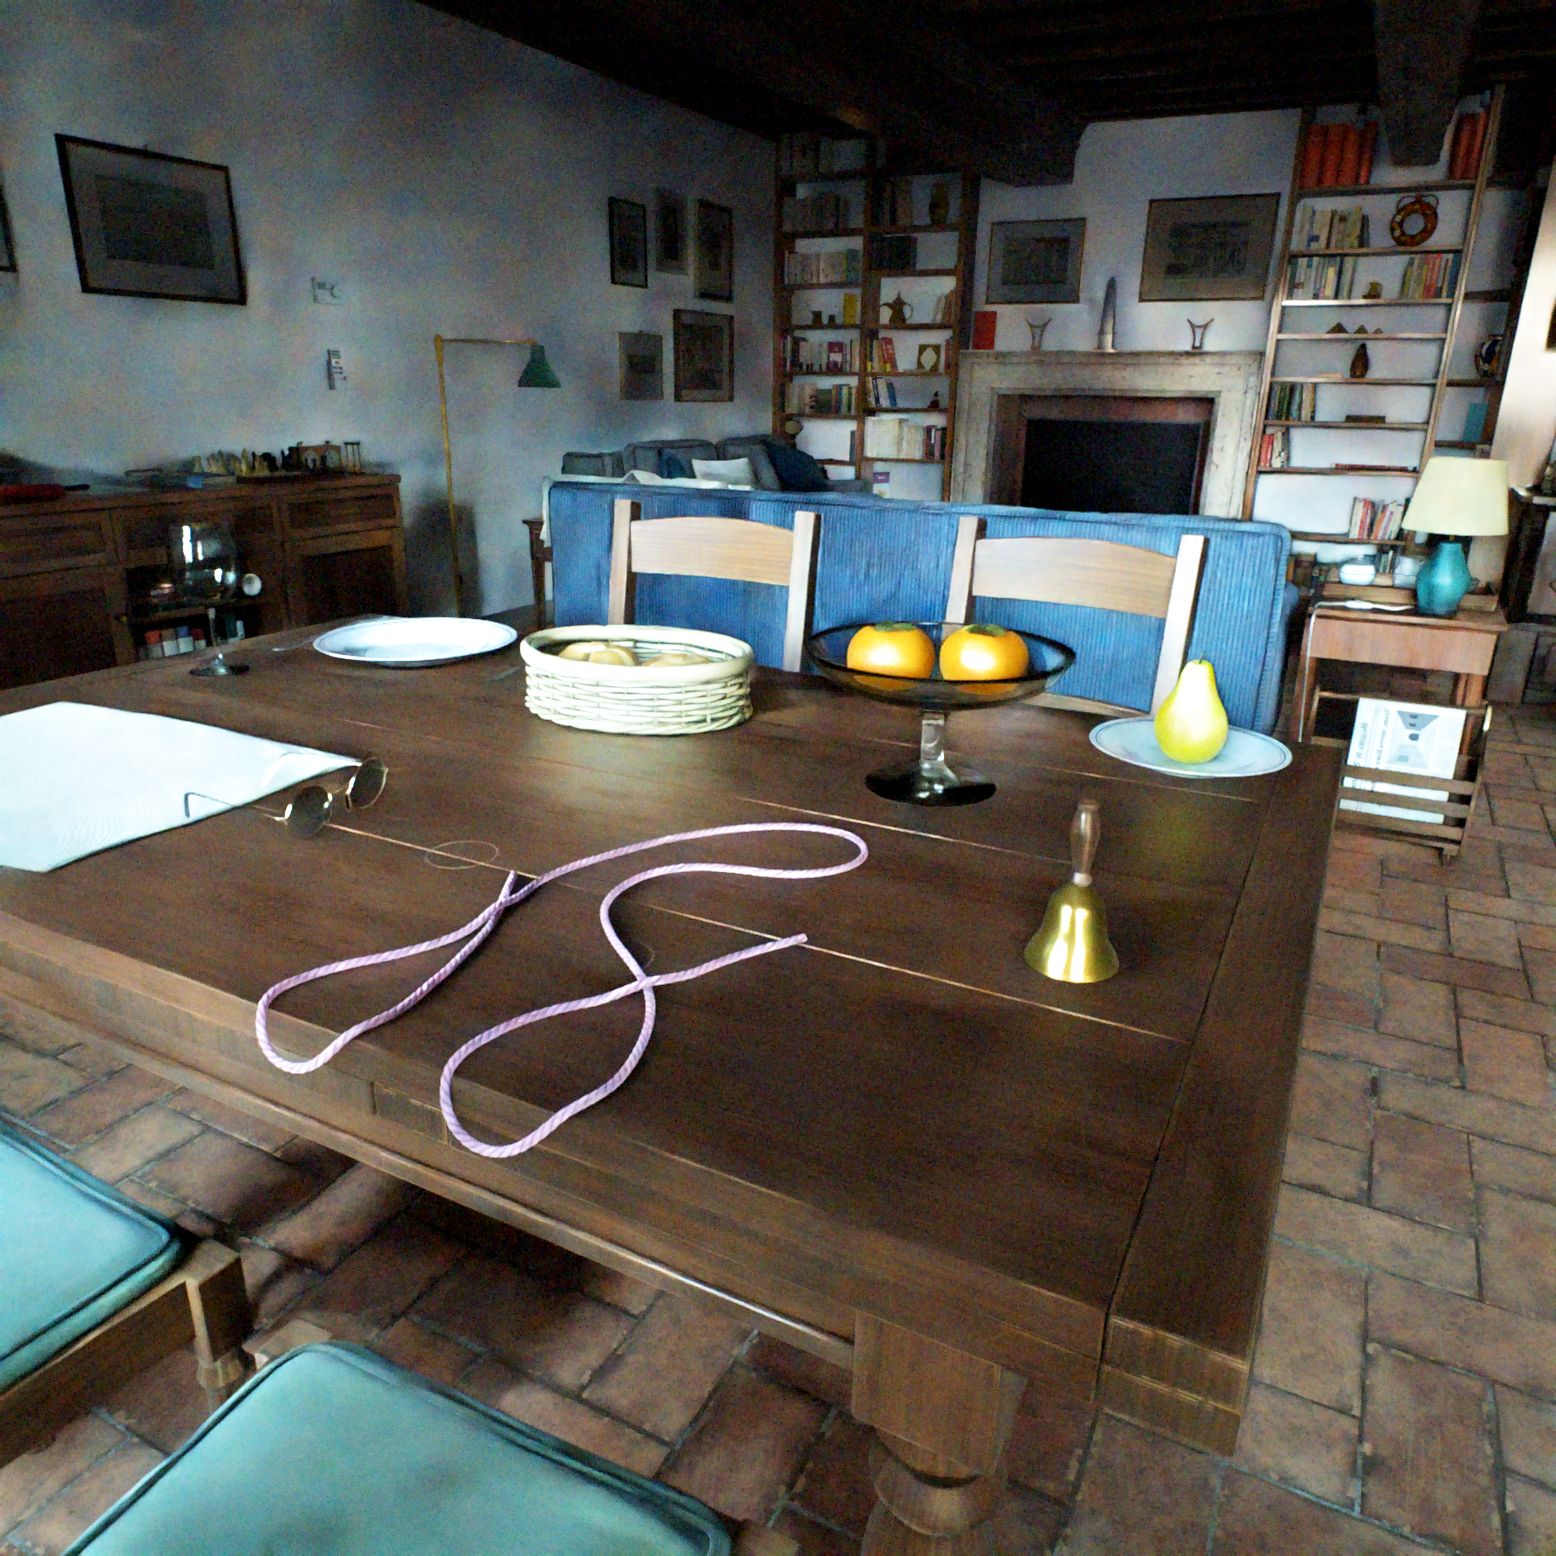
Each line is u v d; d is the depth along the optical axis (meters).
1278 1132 0.564
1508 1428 1.299
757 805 0.993
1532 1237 1.595
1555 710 4.292
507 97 4.759
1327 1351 1.399
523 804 0.987
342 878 0.835
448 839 0.909
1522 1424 1.304
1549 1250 1.571
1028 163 5.493
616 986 0.691
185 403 3.718
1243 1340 0.440
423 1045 0.627
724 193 6.328
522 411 5.159
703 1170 0.533
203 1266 0.926
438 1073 0.604
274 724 1.203
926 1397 0.582
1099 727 1.172
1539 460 4.578
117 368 3.503
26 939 0.770
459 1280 1.489
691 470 5.779
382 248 4.317
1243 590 2.847
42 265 3.264
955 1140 0.554
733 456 6.165
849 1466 1.240
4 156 3.132
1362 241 5.692
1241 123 5.792
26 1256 0.903
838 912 0.793
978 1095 0.590
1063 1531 1.175
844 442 7.271
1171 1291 0.463
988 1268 0.474
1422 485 2.977
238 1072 0.817
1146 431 6.171
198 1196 1.633
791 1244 0.521
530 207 4.988
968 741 1.183
